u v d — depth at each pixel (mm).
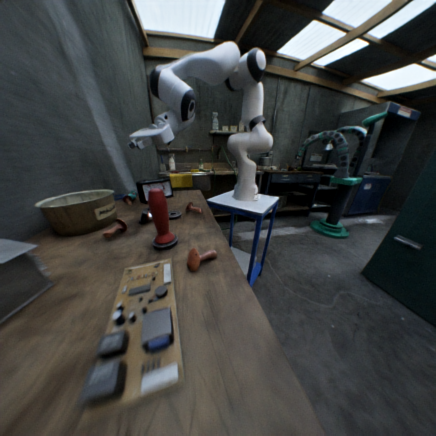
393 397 489
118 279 196
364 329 754
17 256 138
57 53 376
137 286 180
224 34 1381
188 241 294
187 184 1673
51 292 168
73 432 72
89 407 79
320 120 2278
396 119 2084
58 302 156
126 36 951
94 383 80
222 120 1984
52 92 367
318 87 2020
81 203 287
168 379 95
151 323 121
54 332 125
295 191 2641
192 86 1720
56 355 107
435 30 1099
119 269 215
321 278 1164
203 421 79
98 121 615
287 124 2200
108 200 350
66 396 85
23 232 286
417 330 706
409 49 1264
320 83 1960
